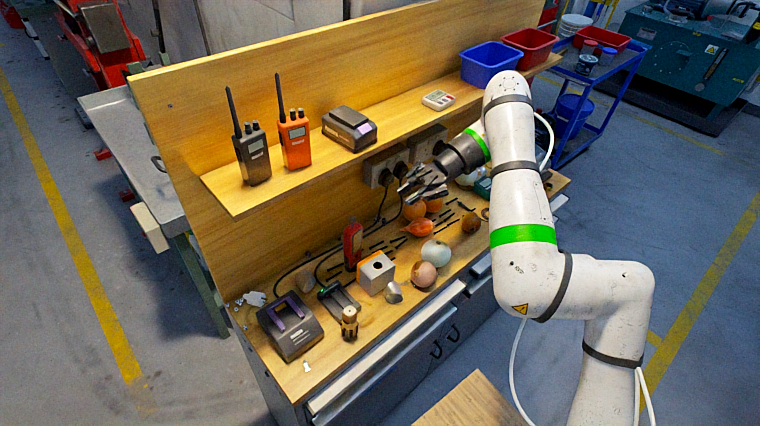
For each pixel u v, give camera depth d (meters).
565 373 1.901
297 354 0.970
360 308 1.072
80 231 2.414
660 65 3.631
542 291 0.684
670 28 3.465
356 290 1.131
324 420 1.057
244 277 1.069
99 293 2.108
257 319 1.019
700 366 1.955
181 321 2.012
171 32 2.317
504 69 1.104
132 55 2.153
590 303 0.689
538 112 2.856
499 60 1.185
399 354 1.198
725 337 2.076
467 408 1.070
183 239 1.431
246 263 1.042
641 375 0.702
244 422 1.687
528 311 0.699
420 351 1.453
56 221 2.464
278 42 0.748
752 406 1.825
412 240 1.278
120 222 2.481
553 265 0.700
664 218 2.717
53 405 1.704
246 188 0.772
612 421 0.736
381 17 0.882
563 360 1.948
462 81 1.143
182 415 1.697
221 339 1.952
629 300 0.699
